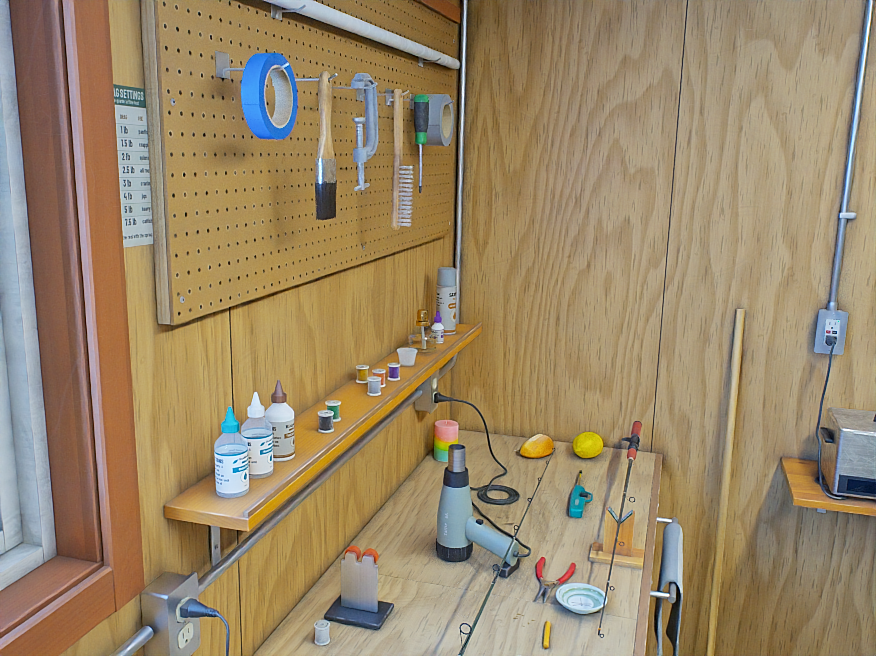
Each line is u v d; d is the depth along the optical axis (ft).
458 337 7.013
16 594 3.022
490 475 7.176
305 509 5.126
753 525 7.706
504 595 5.243
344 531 5.796
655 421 7.781
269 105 4.106
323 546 5.452
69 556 3.298
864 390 7.185
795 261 7.139
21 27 2.869
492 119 7.661
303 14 4.222
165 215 3.380
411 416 7.098
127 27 3.167
